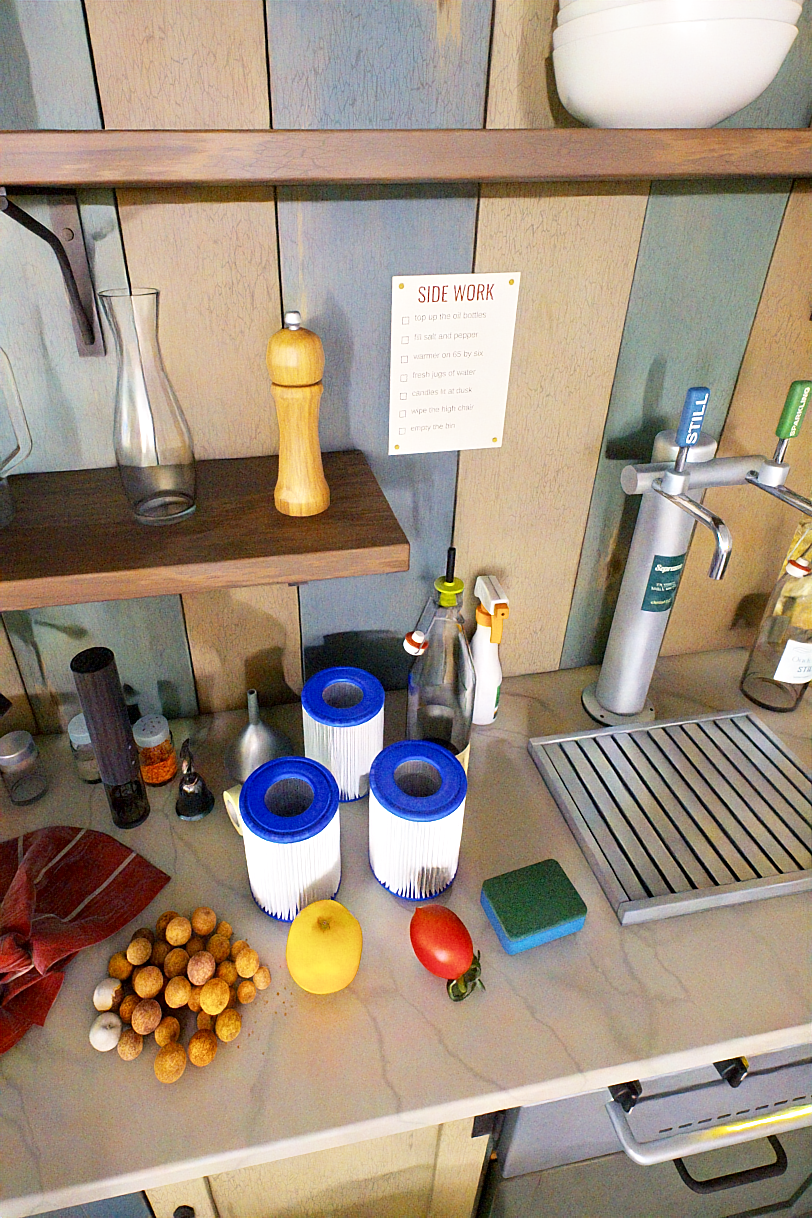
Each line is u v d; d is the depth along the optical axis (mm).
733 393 843
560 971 634
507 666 1005
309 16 582
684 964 638
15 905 653
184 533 598
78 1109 544
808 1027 590
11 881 724
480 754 879
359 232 675
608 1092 648
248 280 679
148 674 898
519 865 734
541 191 683
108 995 596
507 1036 586
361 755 778
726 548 617
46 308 658
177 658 894
